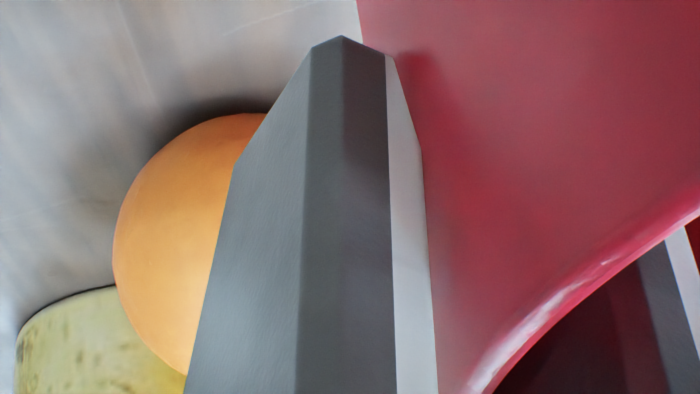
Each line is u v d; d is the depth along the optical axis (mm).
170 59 225
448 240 88
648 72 69
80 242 276
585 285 72
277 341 79
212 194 219
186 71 229
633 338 92
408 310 79
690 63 67
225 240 103
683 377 90
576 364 97
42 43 214
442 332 89
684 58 67
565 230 73
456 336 86
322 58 99
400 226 86
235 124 230
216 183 219
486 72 84
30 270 283
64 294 296
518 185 78
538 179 76
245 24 220
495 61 83
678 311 96
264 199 96
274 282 85
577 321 99
